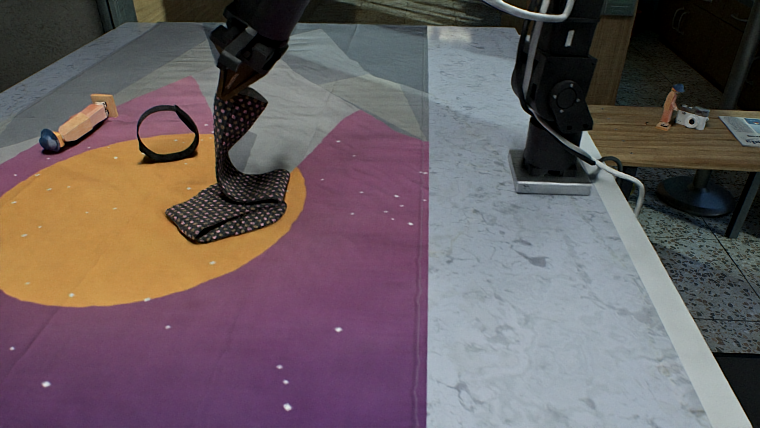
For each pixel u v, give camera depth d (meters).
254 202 0.603
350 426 0.378
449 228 0.580
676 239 1.855
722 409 0.392
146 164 0.700
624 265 0.527
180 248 0.550
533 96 0.584
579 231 0.575
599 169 0.695
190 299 0.487
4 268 0.523
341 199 0.628
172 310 0.475
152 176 0.674
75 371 0.418
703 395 0.402
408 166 0.693
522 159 0.677
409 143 0.748
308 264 0.529
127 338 0.447
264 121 0.809
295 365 0.424
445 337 0.450
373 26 1.254
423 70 1.001
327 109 0.849
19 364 0.423
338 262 0.531
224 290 0.497
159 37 1.195
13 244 0.556
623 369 0.420
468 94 0.903
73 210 0.610
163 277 0.513
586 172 0.682
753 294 1.619
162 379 0.412
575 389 0.405
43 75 0.996
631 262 0.531
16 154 0.726
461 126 0.797
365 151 0.729
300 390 0.404
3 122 0.816
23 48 1.895
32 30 1.856
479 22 4.263
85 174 0.679
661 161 1.372
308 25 1.263
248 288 0.500
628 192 1.435
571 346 0.441
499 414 0.387
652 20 4.056
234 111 0.575
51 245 0.555
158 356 0.431
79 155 0.723
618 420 0.382
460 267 0.526
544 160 0.629
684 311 0.478
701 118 1.506
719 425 0.381
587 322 0.463
